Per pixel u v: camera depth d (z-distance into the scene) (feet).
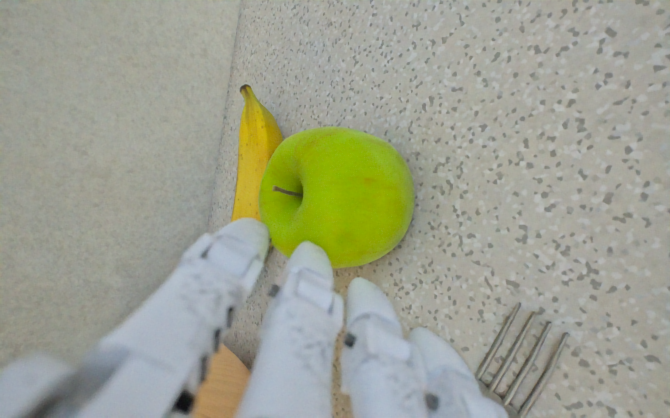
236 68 1.189
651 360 0.401
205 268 0.211
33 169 0.958
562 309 0.466
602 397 0.431
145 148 1.124
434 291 0.604
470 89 0.578
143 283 1.209
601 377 0.432
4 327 0.991
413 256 0.638
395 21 0.701
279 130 0.941
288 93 0.957
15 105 0.908
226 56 1.225
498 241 0.531
